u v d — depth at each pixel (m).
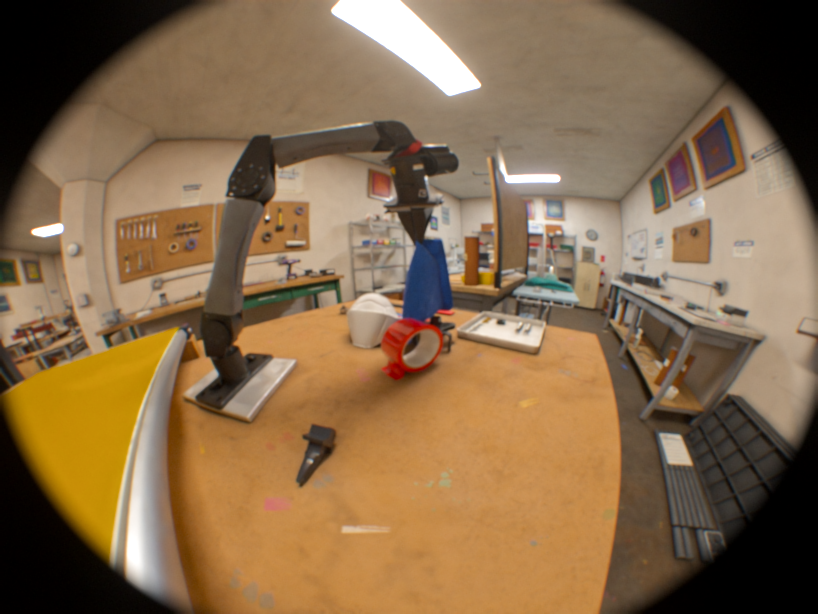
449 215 4.560
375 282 3.263
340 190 2.335
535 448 0.159
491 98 0.810
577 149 1.261
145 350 0.170
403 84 0.718
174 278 1.085
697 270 0.552
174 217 0.890
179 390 0.205
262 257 1.849
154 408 0.076
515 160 2.120
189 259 1.175
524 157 1.951
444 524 0.083
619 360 1.418
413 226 0.377
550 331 0.502
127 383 0.080
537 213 3.756
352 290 2.950
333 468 0.149
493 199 0.824
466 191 4.110
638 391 0.889
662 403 0.512
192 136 0.544
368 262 3.062
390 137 0.229
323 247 2.425
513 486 0.115
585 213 3.001
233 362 0.249
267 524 0.057
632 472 0.312
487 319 0.612
